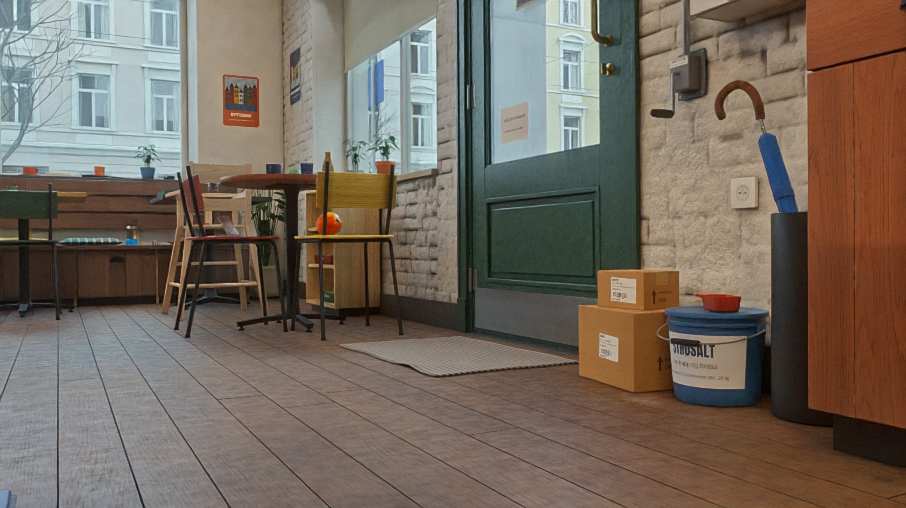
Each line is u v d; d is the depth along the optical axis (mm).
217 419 1807
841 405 1428
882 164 1352
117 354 2922
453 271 3704
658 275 2187
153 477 1354
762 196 2074
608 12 2646
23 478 1354
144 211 5881
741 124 2135
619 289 2235
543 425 1719
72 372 2510
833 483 1288
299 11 5996
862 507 1171
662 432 1646
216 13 6184
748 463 1409
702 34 2256
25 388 2226
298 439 1614
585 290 2776
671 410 1863
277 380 2329
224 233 6219
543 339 3021
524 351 2860
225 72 6219
